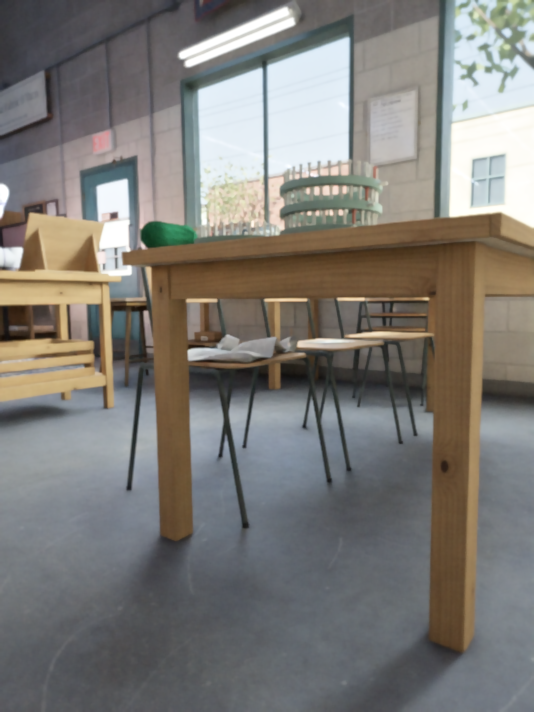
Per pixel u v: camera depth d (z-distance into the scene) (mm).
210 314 4850
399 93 3568
